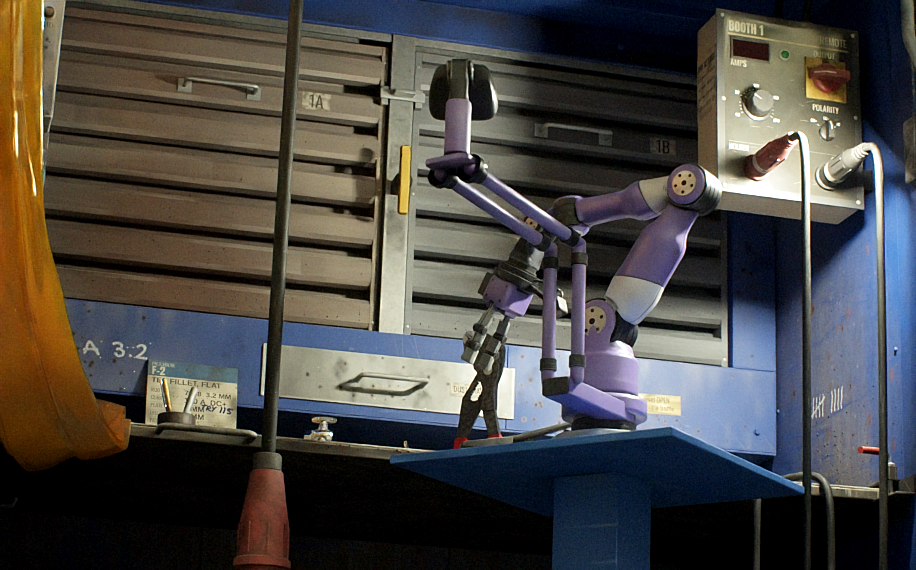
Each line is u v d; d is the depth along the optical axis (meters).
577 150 3.631
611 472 2.756
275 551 2.660
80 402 3.337
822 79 3.274
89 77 3.424
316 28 3.547
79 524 3.668
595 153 3.641
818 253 3.477
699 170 2.831
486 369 2.995
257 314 3.391
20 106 3.012
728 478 2.780
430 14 3.602
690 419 3.521
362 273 3.457
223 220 3.418
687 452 2.627
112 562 3.665
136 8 3.471
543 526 3.378
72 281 3.326
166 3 3.480
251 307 3.390
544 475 2.798
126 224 3.415
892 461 3.115
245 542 2.664
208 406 3.286
